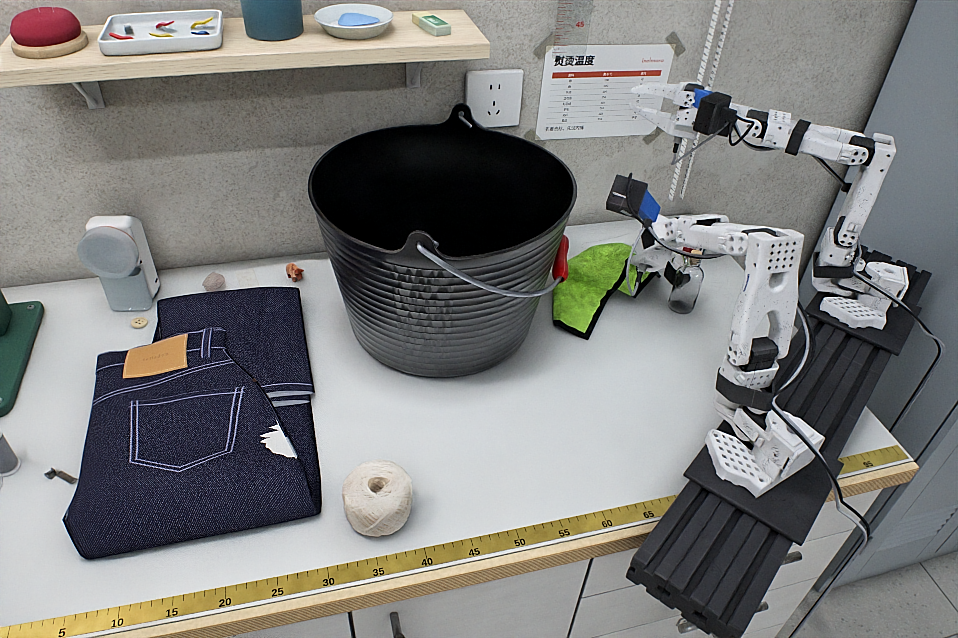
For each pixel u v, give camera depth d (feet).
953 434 3.755
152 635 2.059
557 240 2.694
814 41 3.594
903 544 4.661
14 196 3.028
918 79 3.596
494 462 2.639
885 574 5.094
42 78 2.346
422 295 2.532
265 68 2.533
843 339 3.134
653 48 3.382
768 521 2.310
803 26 3.519
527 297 2.767
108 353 2.865
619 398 2.932
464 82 3.252
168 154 3.100
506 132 3.480
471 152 3.264
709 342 3.240
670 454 2.711
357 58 2.599
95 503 2.249
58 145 2.941
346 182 3.059
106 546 2.211
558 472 2.618
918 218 3.725
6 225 3.102
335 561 2.287
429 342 2.742
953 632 4.749
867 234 4.100
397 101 3.227
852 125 4.033
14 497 2.396
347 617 2.416
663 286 3.560
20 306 3.118
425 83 3.206
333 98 3.138
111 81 2.835
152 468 2.352
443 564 2.300
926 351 3.788
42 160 2.962
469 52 2.697
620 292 3.502
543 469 2.625
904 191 3.792
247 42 2.578
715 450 2.471
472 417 2.809
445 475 2.581
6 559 2.213
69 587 2.156
